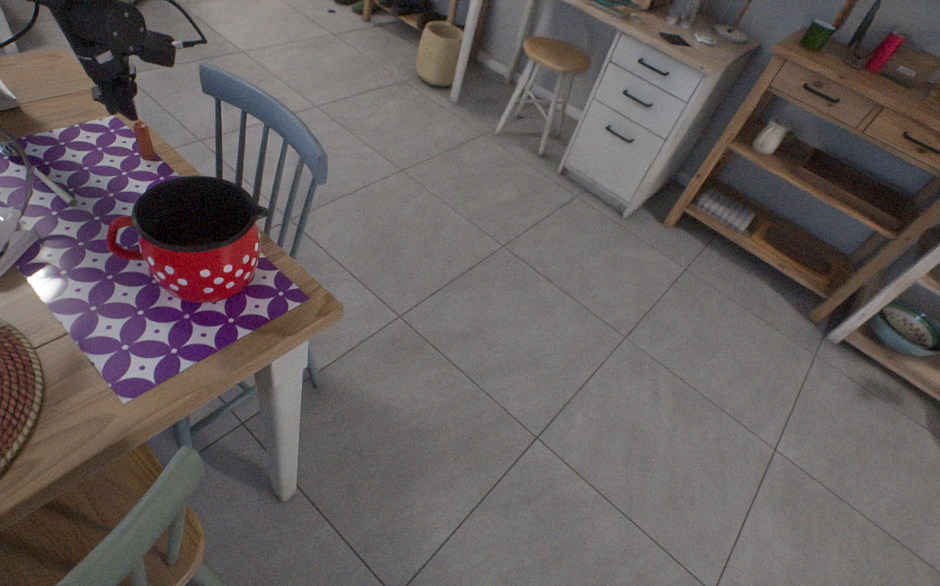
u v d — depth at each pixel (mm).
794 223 2553
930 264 1856
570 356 1827
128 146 933
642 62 2061
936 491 1780
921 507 1721
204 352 695
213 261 677
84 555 768
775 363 2031
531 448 1553
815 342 2169
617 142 2319
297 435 1087
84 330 678
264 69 2668
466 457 1489
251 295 773
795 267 2268
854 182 2162
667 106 2110
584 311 1993
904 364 2112
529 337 1845
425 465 1447
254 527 1251
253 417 1432
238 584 1167
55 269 730
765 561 1476
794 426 1836
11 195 801
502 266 2062
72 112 963
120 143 933
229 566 1186
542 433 1596
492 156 2586
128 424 612
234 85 1072
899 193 2110
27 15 2524
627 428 1676
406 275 1916
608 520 1456
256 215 711
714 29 2244
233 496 1287
